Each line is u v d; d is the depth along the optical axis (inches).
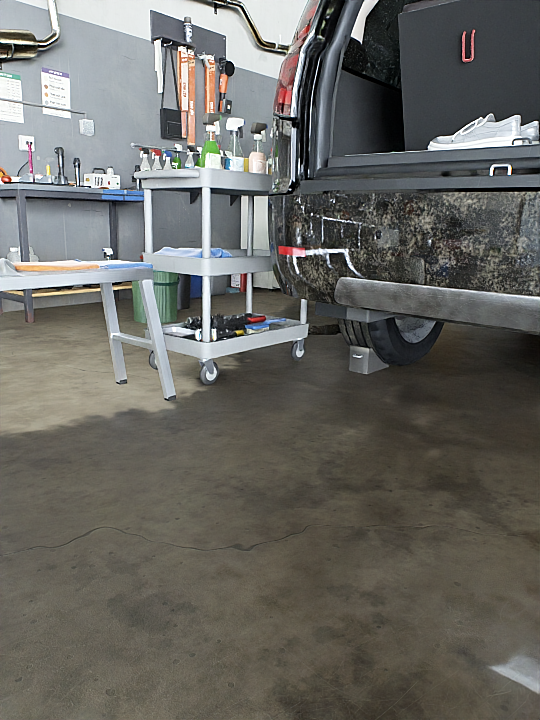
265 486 59.34
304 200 70.48
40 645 36.80
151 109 183.41
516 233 53.58
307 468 63.86
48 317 152.26
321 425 77.29
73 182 166.43
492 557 47.69
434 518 53.74
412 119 78.99
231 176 88.49
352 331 103.31
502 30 67.59
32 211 160.12
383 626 39.27
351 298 68.40
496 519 53.83
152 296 81.48
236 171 88.82
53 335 130.03
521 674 35.37
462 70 72.24
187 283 169.52
